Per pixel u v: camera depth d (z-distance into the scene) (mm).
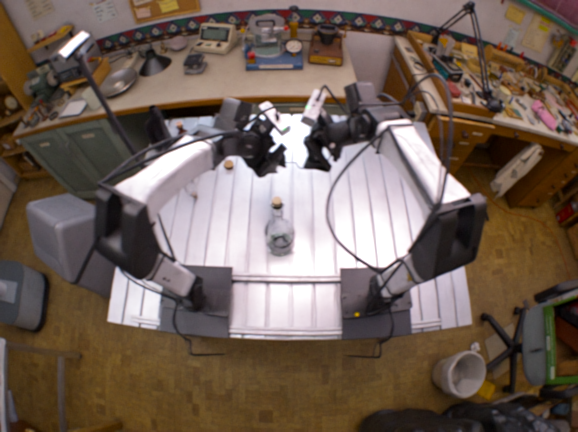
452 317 710
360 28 1314
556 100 1173
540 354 915
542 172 1426
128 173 1589
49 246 939
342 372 1402
